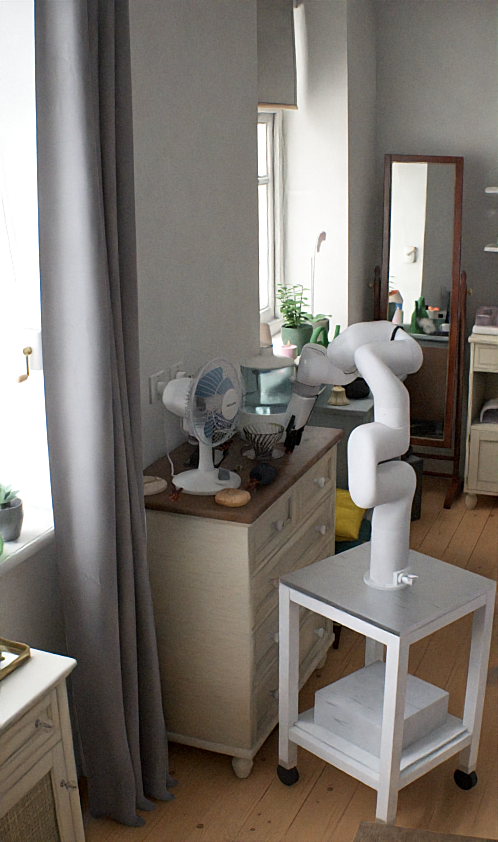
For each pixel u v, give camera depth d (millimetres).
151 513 2604
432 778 2728
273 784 2730
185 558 2602
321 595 2443
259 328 3612
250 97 3326
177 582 2632
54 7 2020
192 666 2691
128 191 2261
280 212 4573
